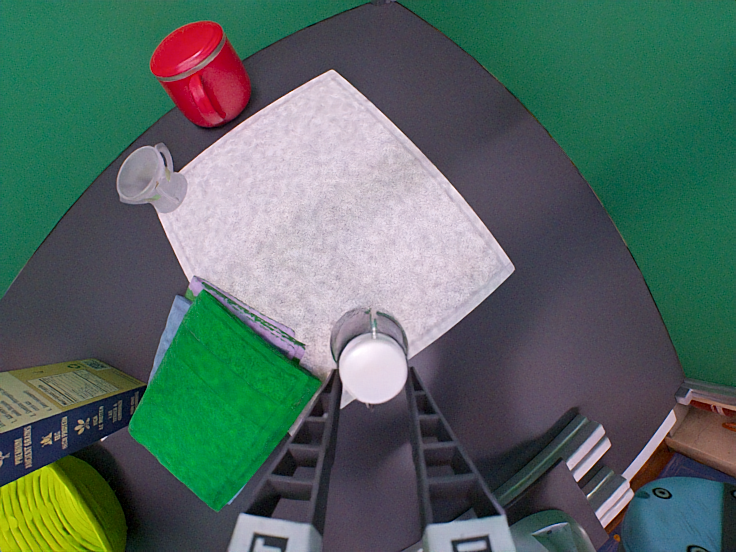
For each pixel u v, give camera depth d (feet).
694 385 0.756
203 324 0.683
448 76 0.949
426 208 0.872
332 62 0.951
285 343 0.781
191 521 0.755
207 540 0.747
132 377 0.806
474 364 0.835
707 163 0.443
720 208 0.463
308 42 0.966
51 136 0.605
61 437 0.435
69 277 0.850
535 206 0.892
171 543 0.737
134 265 0.858
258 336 0.717
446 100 0.934
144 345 0.828
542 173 0.907
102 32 0.488
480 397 0.824
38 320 0.827
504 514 0.193
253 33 0.860
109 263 0.858
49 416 0.408
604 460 0.789
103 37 0.502
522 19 0.652
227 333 0.683
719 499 0.206
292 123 0.903
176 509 0.759
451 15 0.863
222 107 0.794
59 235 0.870
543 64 0.725
